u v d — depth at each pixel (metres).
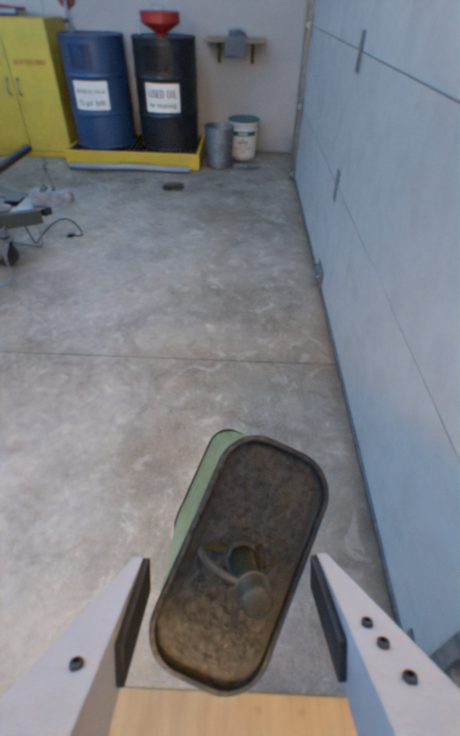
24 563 1.248
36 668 0.080
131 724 0.313
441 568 0.908
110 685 0.088
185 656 0.118
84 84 3.614
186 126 3.878
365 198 1.575
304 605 1.182
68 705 0.072
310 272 2.593
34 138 4.068
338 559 1.280
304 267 2.638
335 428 1.665
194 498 0.171
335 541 1.322
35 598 1.178
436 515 0.939
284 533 0.126
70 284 2.419
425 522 0.991
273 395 1.793
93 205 3.303
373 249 1.457
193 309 2.260
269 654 0.117
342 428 1.666
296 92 4.162
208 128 3.834
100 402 1.738
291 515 0.127
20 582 1.209
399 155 1.244
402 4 1.266
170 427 1.648
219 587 0.121
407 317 1.141
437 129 1.003
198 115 4.323
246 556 0.113
